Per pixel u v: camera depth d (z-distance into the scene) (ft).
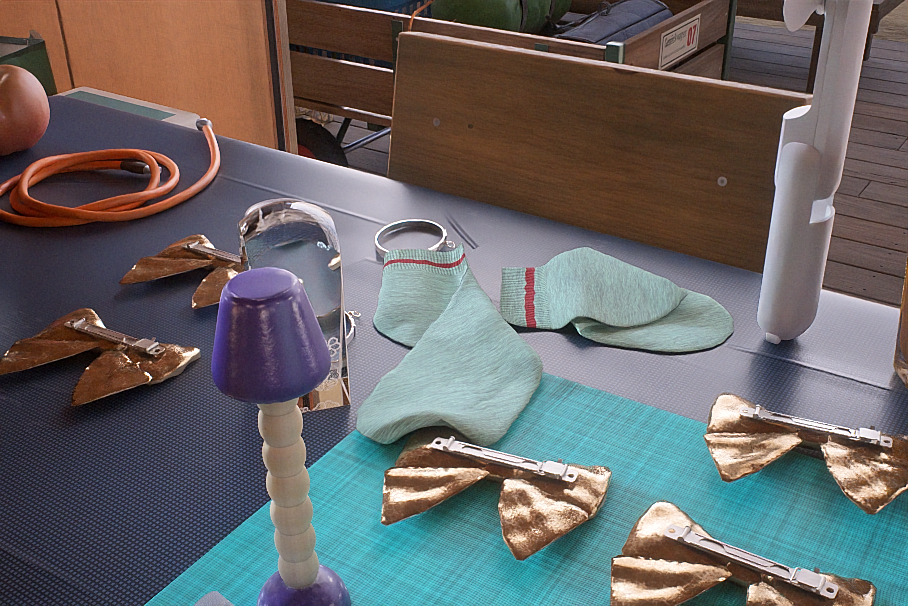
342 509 1.755
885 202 9.182
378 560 1.647
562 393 2.054
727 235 2.799
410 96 3.241
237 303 1.261
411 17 7.413
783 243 2.086
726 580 1.593
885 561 1.635
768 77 12.439
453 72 3.139
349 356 2.189
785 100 2.640
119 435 1.951
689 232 2.854
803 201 2.028
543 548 1.636
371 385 2.092
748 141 2.713
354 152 10.365
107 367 2.115
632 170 2.903
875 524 1.711
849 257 8.238
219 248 2.649
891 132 10.736
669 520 1.684
